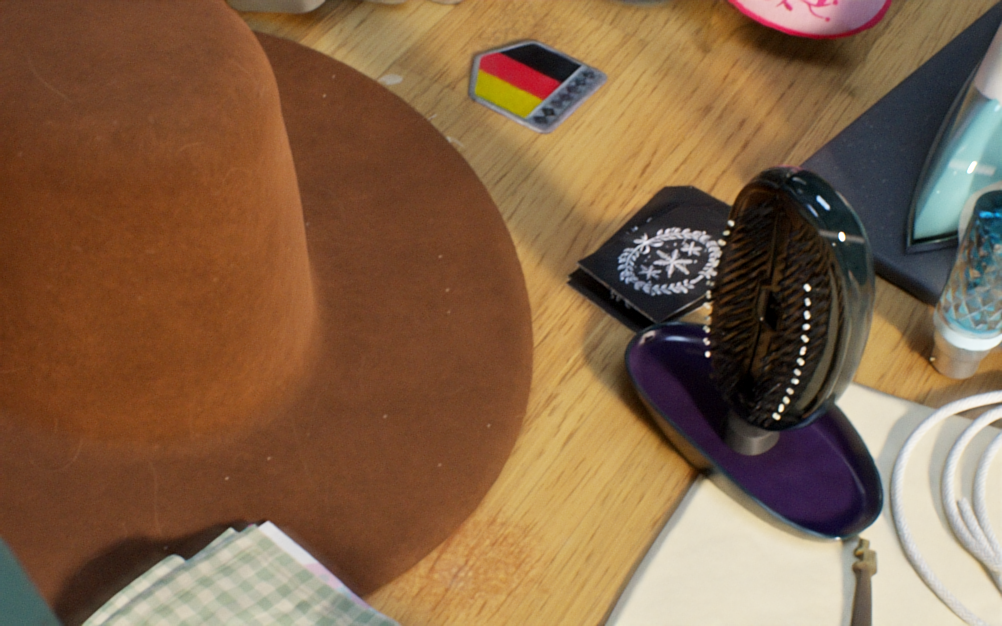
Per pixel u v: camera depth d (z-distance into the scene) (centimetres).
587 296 92.4
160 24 79.3
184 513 80.8
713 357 85.4
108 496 81.1
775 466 85.3
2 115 76.0
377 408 85.7
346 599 78.1
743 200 78.6
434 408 86.1
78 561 78.7
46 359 80.5
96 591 77.8
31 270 78.2
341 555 80.2
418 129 96.8
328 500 82.0
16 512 80.1
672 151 100.4
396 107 97.7
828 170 98.7
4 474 81.4
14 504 80.4
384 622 76.7
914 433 87.2
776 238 77.7
